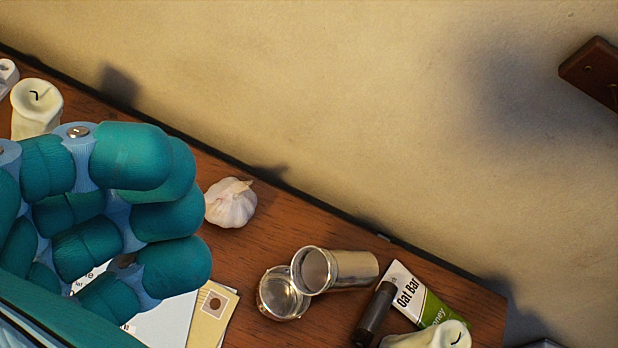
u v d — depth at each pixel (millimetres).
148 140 134
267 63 564
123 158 132
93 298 164
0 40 651
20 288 81
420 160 616
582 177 565
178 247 171
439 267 732
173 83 628
